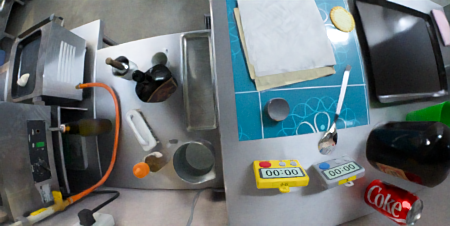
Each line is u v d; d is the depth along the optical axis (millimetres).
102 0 1145
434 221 170
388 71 297
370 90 299
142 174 421
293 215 289
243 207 290
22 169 282
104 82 620
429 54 300
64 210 359
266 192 291
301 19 290
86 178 601
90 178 601
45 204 331
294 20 290
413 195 182
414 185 288
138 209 440
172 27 1126
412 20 304
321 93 297
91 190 471
